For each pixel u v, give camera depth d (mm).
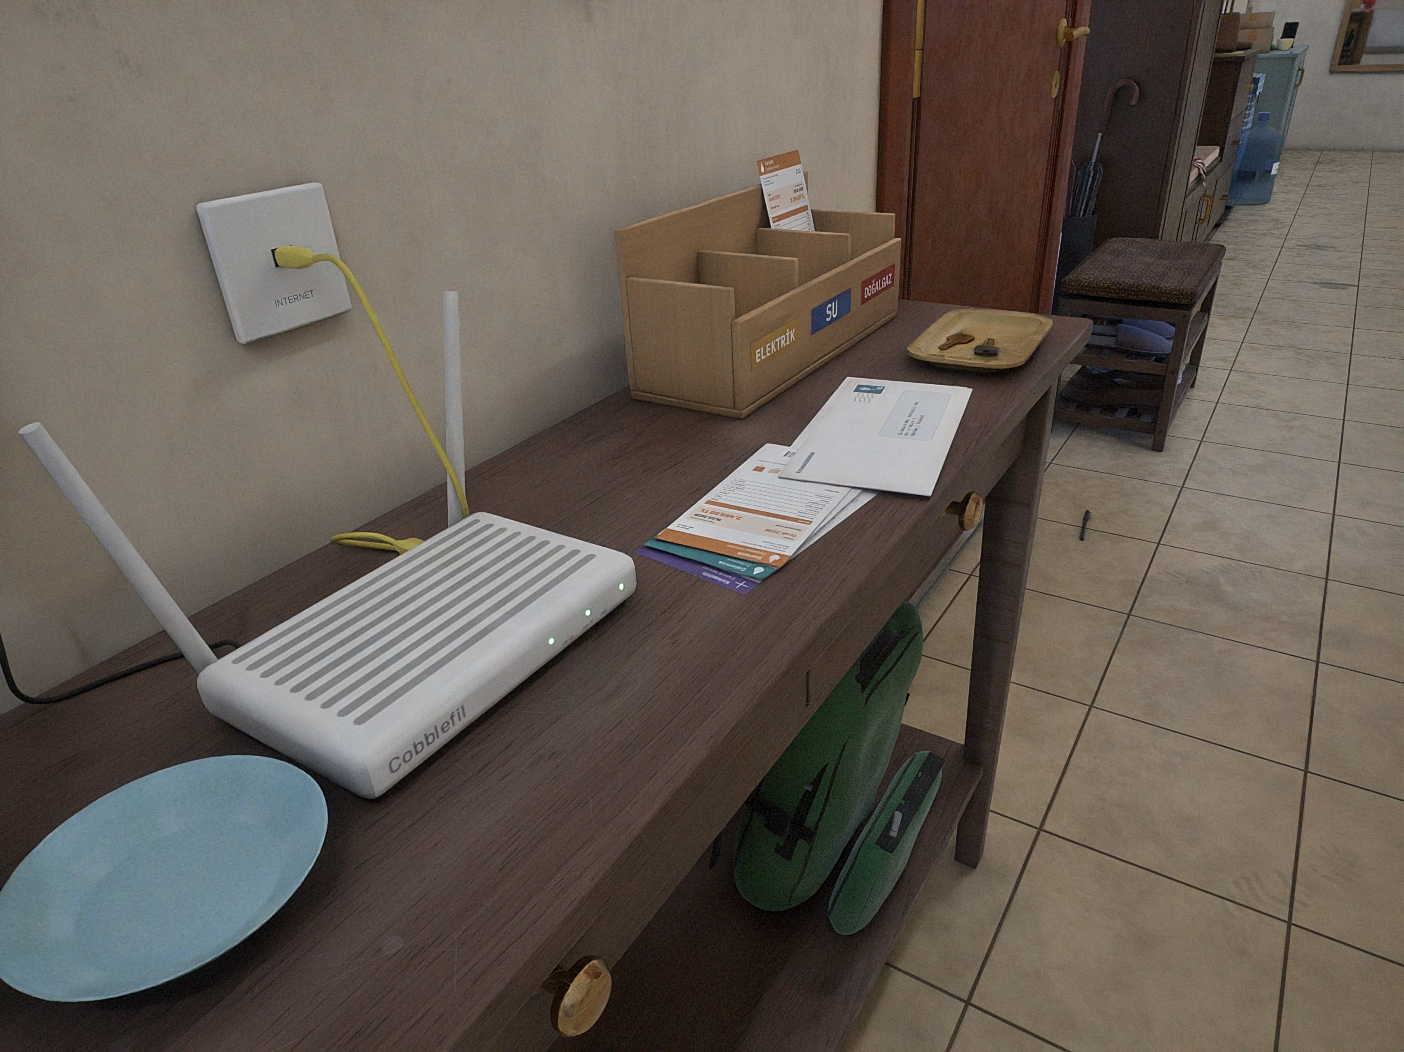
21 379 470
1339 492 2281
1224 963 1186
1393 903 1251
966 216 1645
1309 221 4979
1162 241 2786
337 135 586
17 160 448
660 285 764
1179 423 2701
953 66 1435
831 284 865
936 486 651
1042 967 1195
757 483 663
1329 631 1789
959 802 1186
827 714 860
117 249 494
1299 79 6507
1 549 480
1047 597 1942
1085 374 2775
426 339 683
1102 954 1207
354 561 600
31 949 334
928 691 1693
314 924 353
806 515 616
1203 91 3244
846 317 910
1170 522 2193
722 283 861
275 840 386
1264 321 3501
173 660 512
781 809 927
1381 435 2558
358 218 613
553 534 552
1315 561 2011
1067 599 1931
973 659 1171
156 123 496
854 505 632
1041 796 1453
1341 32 6789
